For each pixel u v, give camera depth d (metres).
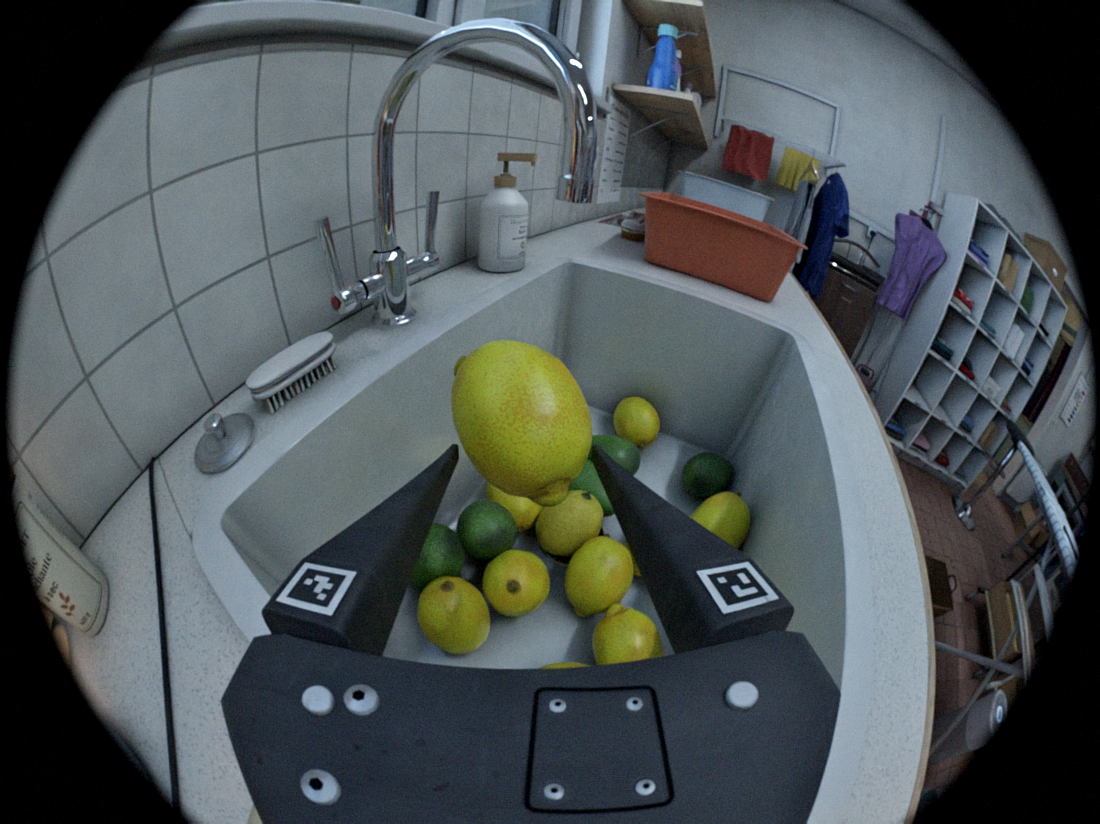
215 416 0.187
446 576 0.320
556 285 0.514
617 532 0.466
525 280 0.432
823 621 0.147
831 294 1.551
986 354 0.921
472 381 0.173
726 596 0.066
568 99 0.161
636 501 0.121
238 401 0.239
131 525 0.116
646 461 0.572
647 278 0.493
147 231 0.104
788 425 0.352
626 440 0.516
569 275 0.531
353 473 0.258
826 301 1.591
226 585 0.112
